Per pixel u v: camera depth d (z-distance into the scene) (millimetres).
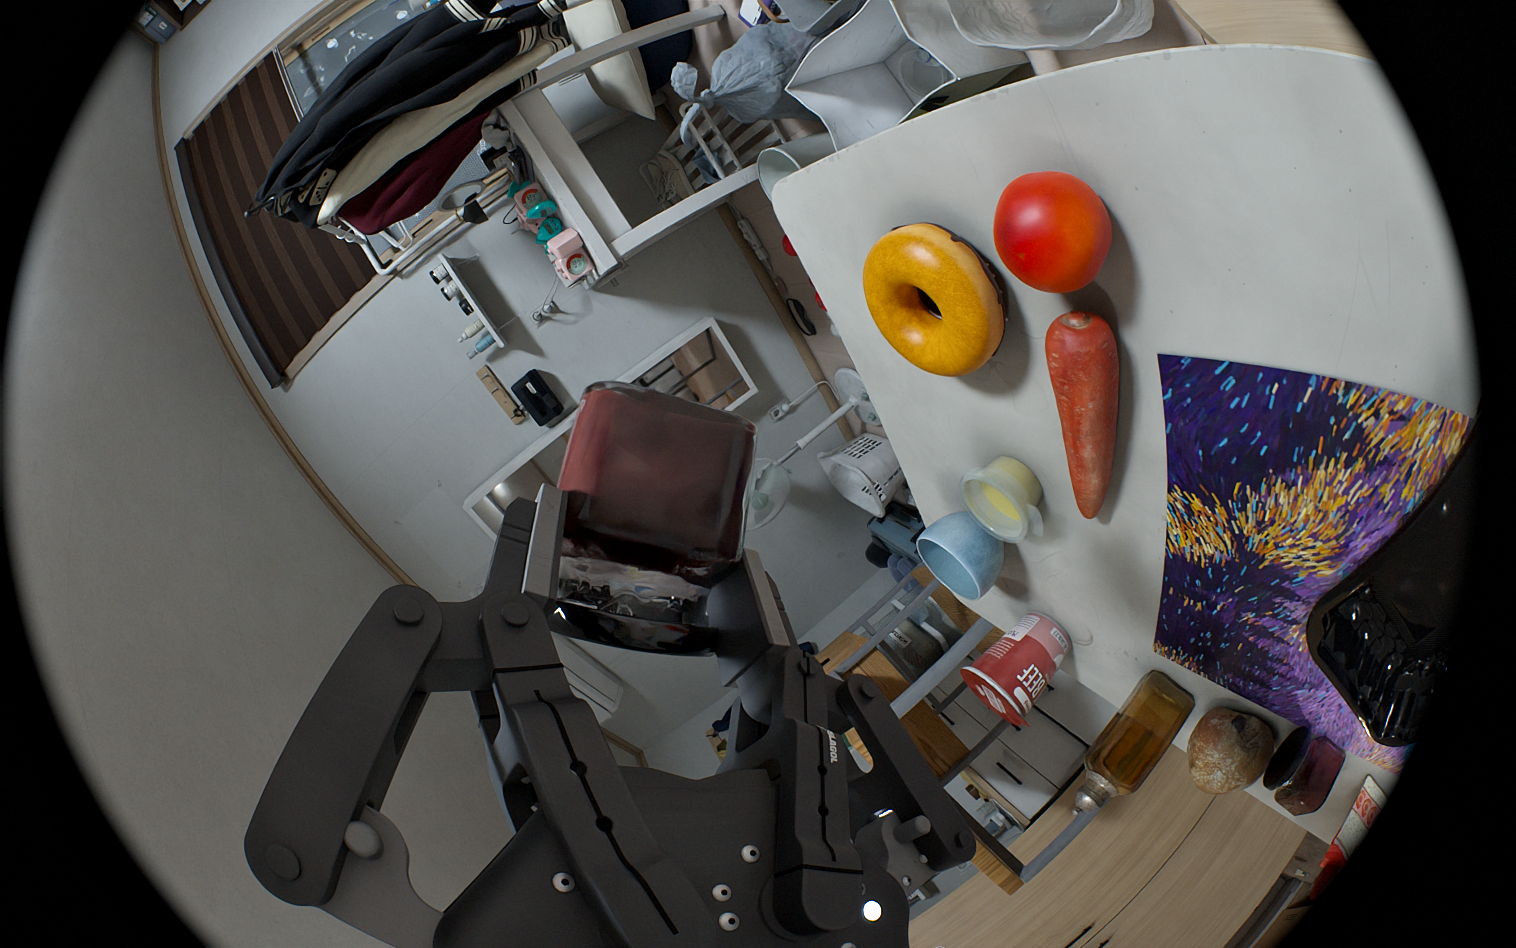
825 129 1126
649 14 1016
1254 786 137
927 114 190
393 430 1599
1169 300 141
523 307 1715
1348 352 57
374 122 577
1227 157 75
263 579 901
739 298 2070
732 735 96
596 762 52
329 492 1505
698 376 1961
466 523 1821
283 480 1258
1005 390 288
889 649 1502
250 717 540
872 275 269
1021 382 269
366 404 1523
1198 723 201
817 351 2218
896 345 295
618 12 940
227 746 399
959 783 1530
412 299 1512
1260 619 141
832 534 2639
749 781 68
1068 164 146
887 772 84
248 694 583
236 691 546
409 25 515
